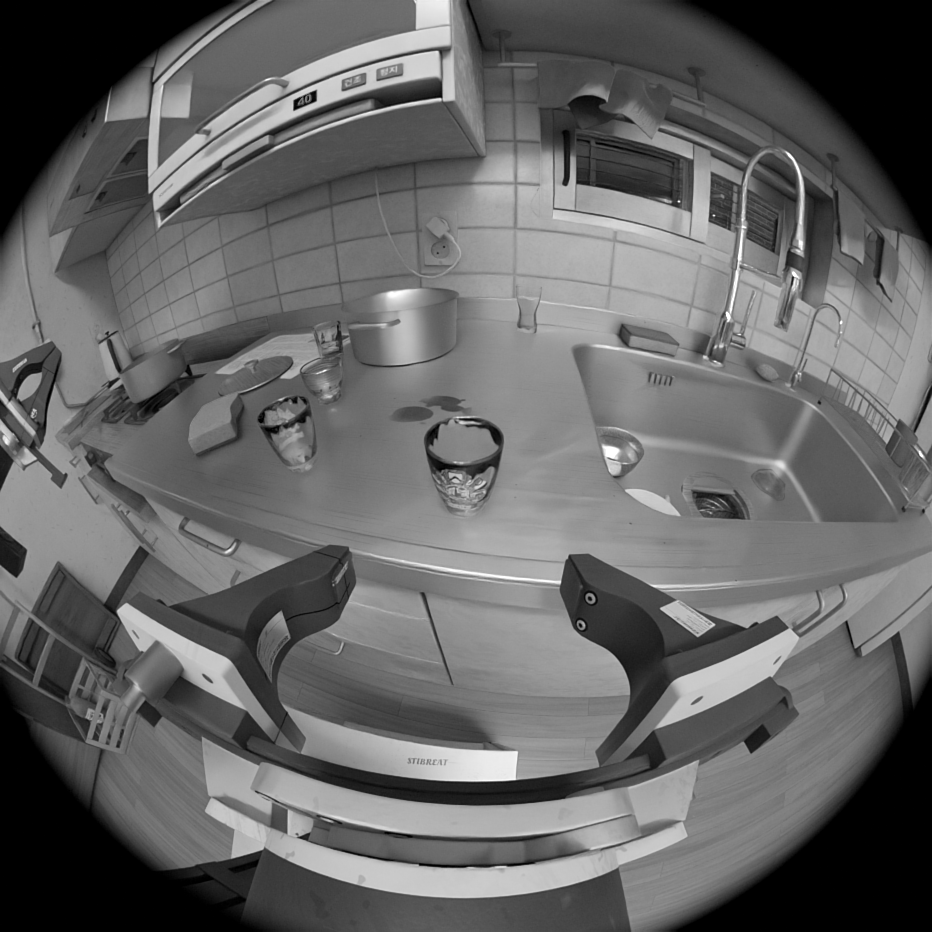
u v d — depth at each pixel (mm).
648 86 163
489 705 730
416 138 281
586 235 466
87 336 548
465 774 300
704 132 242
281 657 73
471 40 139
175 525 402
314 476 258
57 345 387
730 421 527
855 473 269
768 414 483
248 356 559
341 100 160
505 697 747
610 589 84
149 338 774
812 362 433
